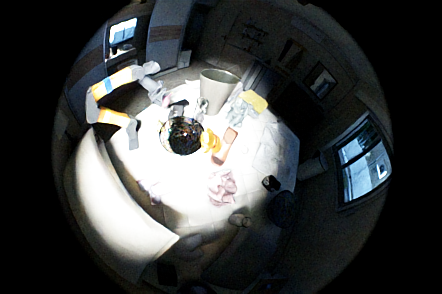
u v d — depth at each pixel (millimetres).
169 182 488
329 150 1377
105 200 162
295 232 1034
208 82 529
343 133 1024
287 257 763
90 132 231
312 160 1343
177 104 715
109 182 209
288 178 758
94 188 151
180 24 955
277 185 581
